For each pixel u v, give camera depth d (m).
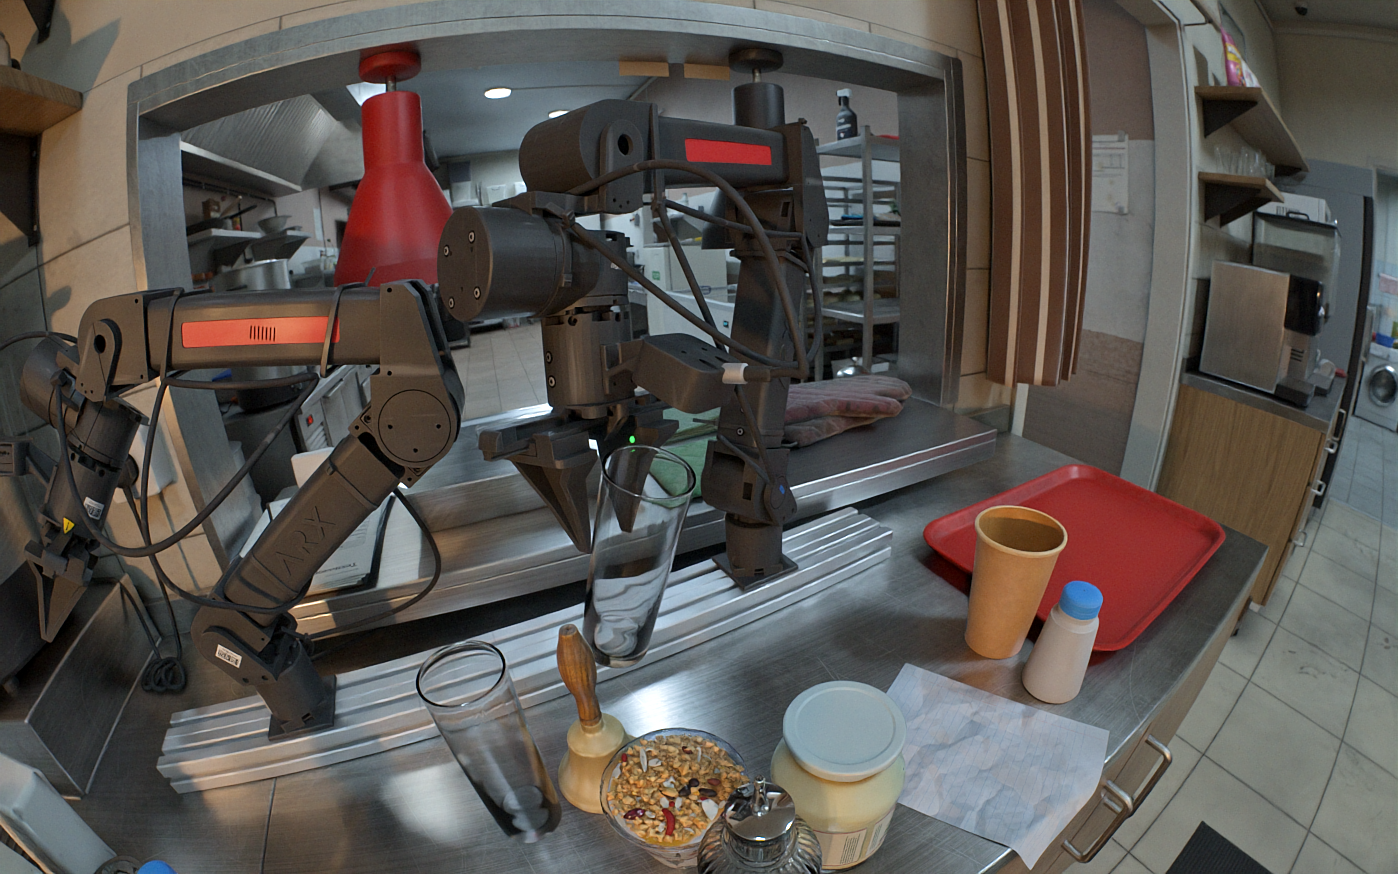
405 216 0.505
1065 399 1.959
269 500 1.743
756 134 0.406
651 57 0.644
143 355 0.224
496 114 5.992
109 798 0.229
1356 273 1.354
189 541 0.486
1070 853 0.433
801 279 0.511
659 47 0.606
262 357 0.268
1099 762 0.333
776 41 0.609
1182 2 0.985
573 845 0.321
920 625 0.533
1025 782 0.336
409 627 0.553
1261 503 1.227
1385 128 1.067
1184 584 0.486
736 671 0.494
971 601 0.483
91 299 0.343
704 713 0.446
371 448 0.338
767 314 0.490
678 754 0.319
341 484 0.315
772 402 0.504
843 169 2.910
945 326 0.893
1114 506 0.706
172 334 0.233
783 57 0.667
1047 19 0.600
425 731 0.402
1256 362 1.225
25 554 0.156
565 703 0.458
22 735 0.166
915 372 0.990
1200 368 1.437
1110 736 0.354
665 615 0.529
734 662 0.506
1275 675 1.121
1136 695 0.387
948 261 0.850
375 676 0.427
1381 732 0.688
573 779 0.361
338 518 0.321
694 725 0.434
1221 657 1.284
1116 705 0.383
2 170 0.173
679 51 0.628
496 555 0.556
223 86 0.357
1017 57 0.665
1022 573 0.422
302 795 0.321
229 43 0.336
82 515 0.174
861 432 0.844
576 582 0.642
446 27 0.449
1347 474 2.215
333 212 4.451
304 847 0.275
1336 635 1.139
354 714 0.384
